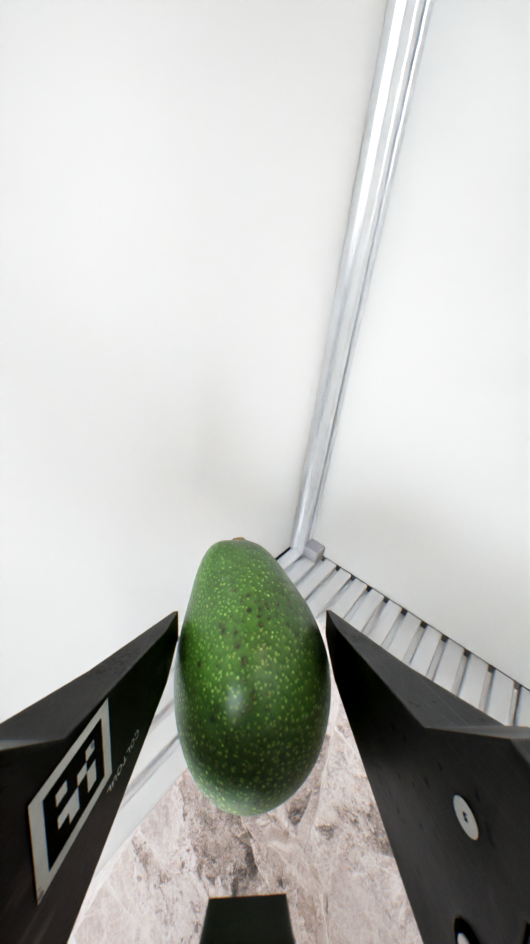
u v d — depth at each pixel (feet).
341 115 0.900
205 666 0.304
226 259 0.808
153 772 0.996
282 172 0.829
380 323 1.239
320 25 0.747
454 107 0.909
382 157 0.981
